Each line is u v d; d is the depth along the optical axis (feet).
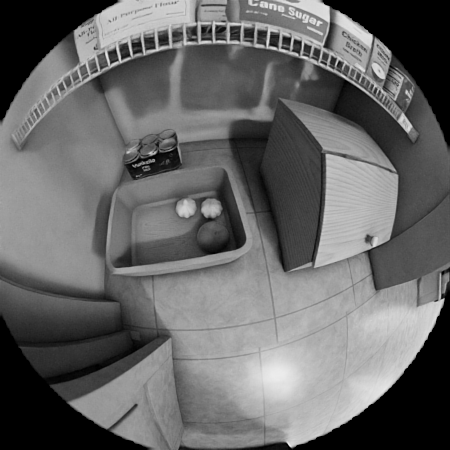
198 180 1.288
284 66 1.009
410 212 0.623
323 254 0.780
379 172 0.650
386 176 0.661
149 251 1.196
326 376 0.657
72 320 0.457
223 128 1.873
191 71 1.081
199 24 0.165
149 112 1.452
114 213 1.028
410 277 0.520
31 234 0.388
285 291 1.163
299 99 1.417
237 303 1.131
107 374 0.227
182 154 1.877
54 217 0.630
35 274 0.361
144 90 1.160
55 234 0.629
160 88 1.198
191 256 1.189
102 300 0.959
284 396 0.621
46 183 0.530
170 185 1.260
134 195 1.240
